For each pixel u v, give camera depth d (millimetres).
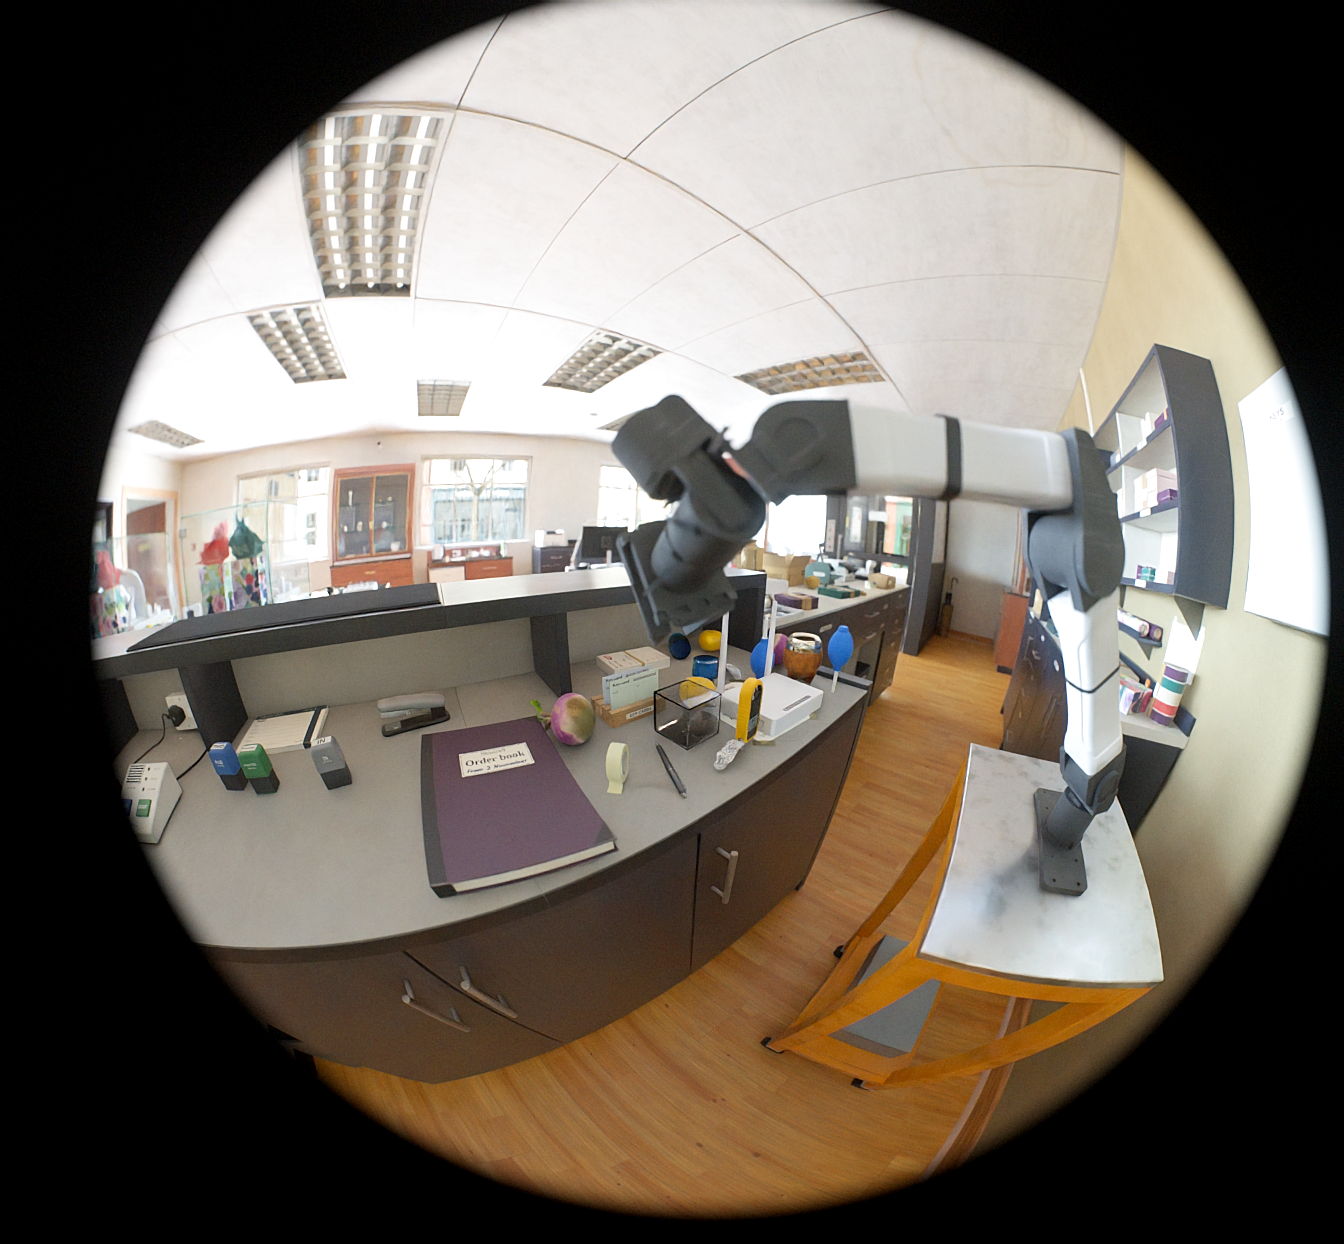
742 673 838
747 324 1645
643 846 317
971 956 114
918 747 1800
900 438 179
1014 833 237
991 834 251
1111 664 148
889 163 307
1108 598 139
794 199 595
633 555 313
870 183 424
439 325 1141
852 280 1039
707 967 610
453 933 146
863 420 179
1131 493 462
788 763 505
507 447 3987
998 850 223
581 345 1856
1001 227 350
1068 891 116
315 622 257
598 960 292
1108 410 649
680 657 900
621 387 2757
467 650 619
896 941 447
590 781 418
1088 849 150
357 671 427
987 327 988
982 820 279
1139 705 334
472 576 3639
